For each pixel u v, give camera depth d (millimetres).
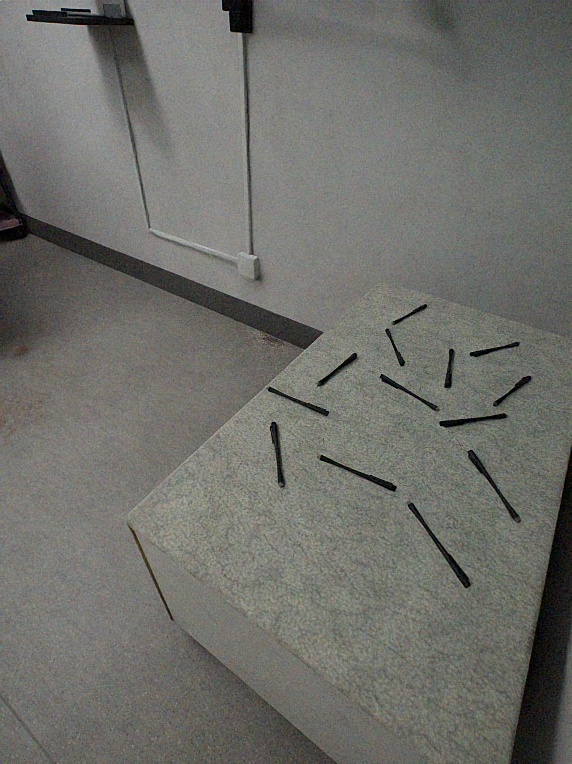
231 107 1225
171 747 732
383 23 910
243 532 554
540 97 833
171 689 794
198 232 1591
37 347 1574
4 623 871
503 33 813
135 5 1220
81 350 1568
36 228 2277
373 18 916
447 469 641
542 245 971
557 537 744
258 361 1547
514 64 828
